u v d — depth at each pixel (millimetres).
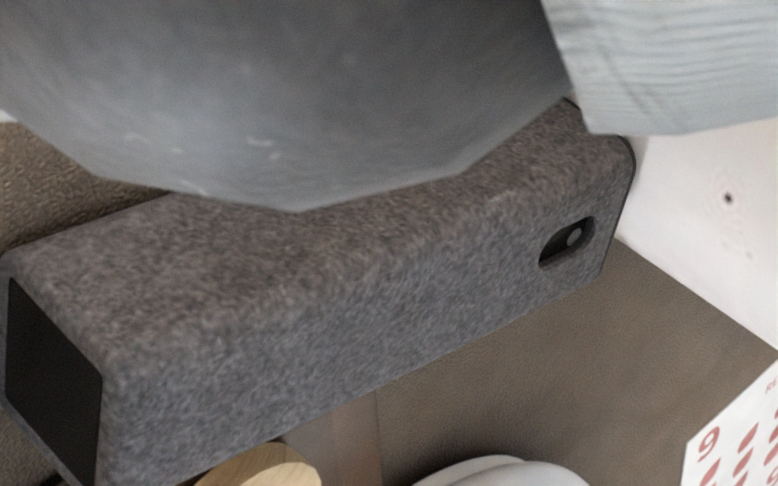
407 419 298
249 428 204
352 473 288
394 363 225
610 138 250
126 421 183
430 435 309
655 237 264
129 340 182
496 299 238
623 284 341
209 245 202
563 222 242
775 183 238
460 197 226
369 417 282
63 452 193
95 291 188
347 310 208
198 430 195
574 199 241
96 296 187
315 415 216
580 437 368
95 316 184
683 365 394
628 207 264
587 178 243
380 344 219
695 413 419
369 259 210
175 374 186
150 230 201
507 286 239
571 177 240
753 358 432
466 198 226
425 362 232
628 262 337
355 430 280
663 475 427
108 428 183
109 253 194
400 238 215
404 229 216
